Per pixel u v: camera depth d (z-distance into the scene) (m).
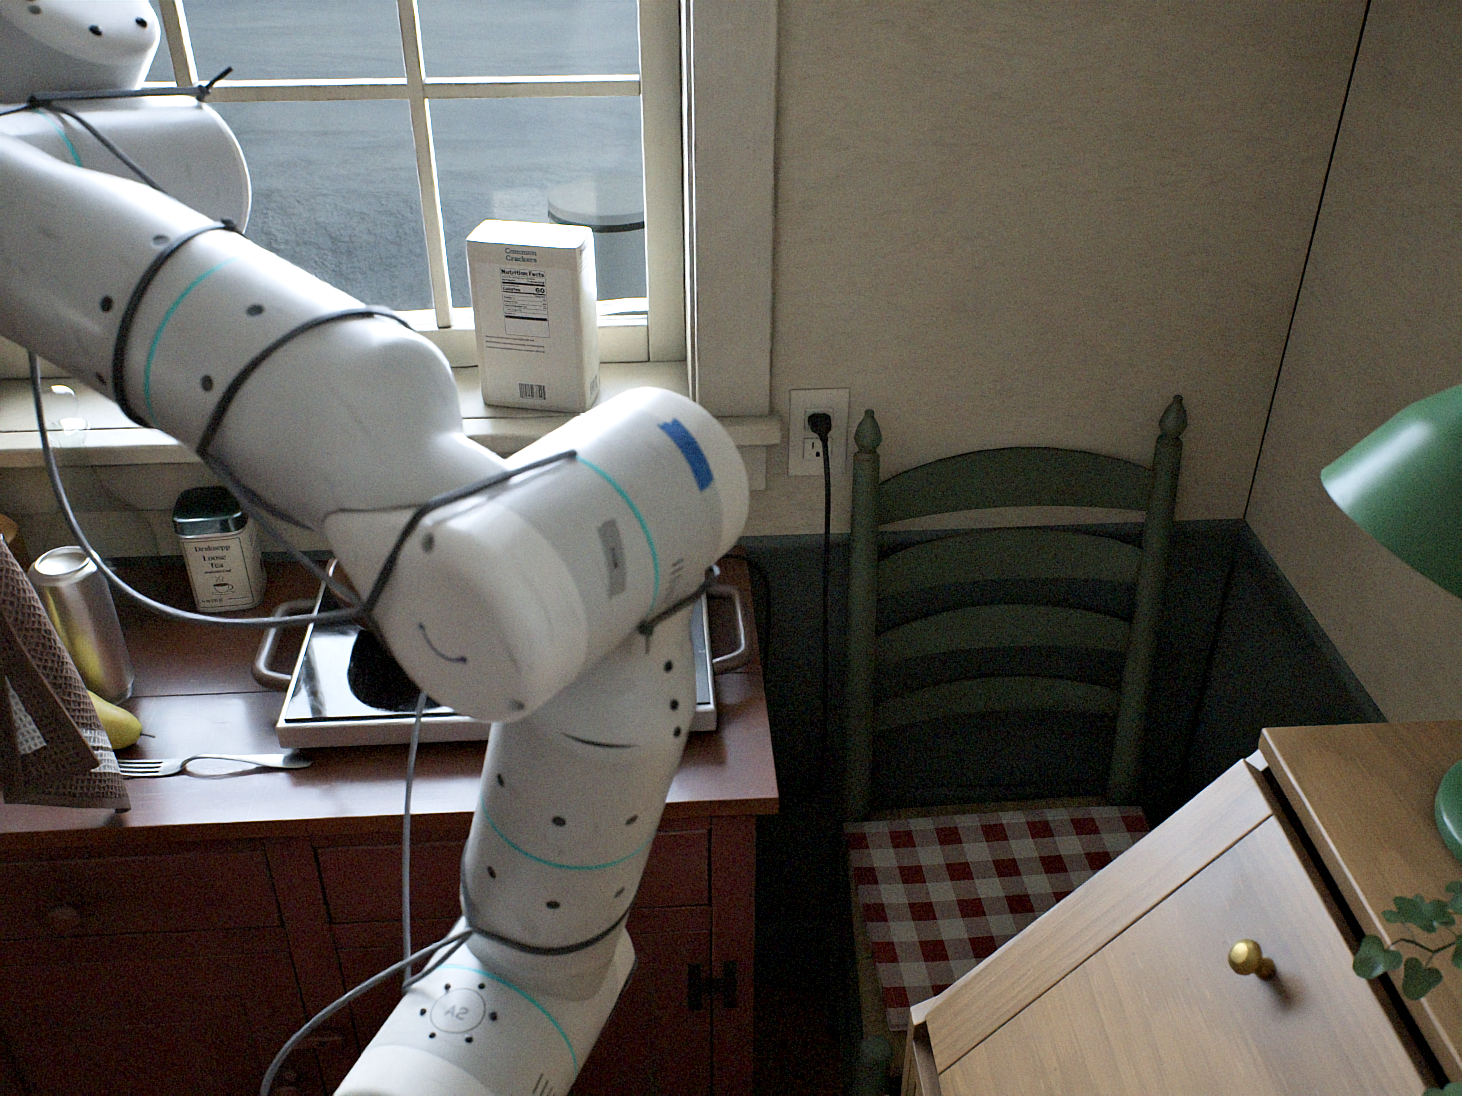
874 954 1.615
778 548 1.705
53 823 1.297
